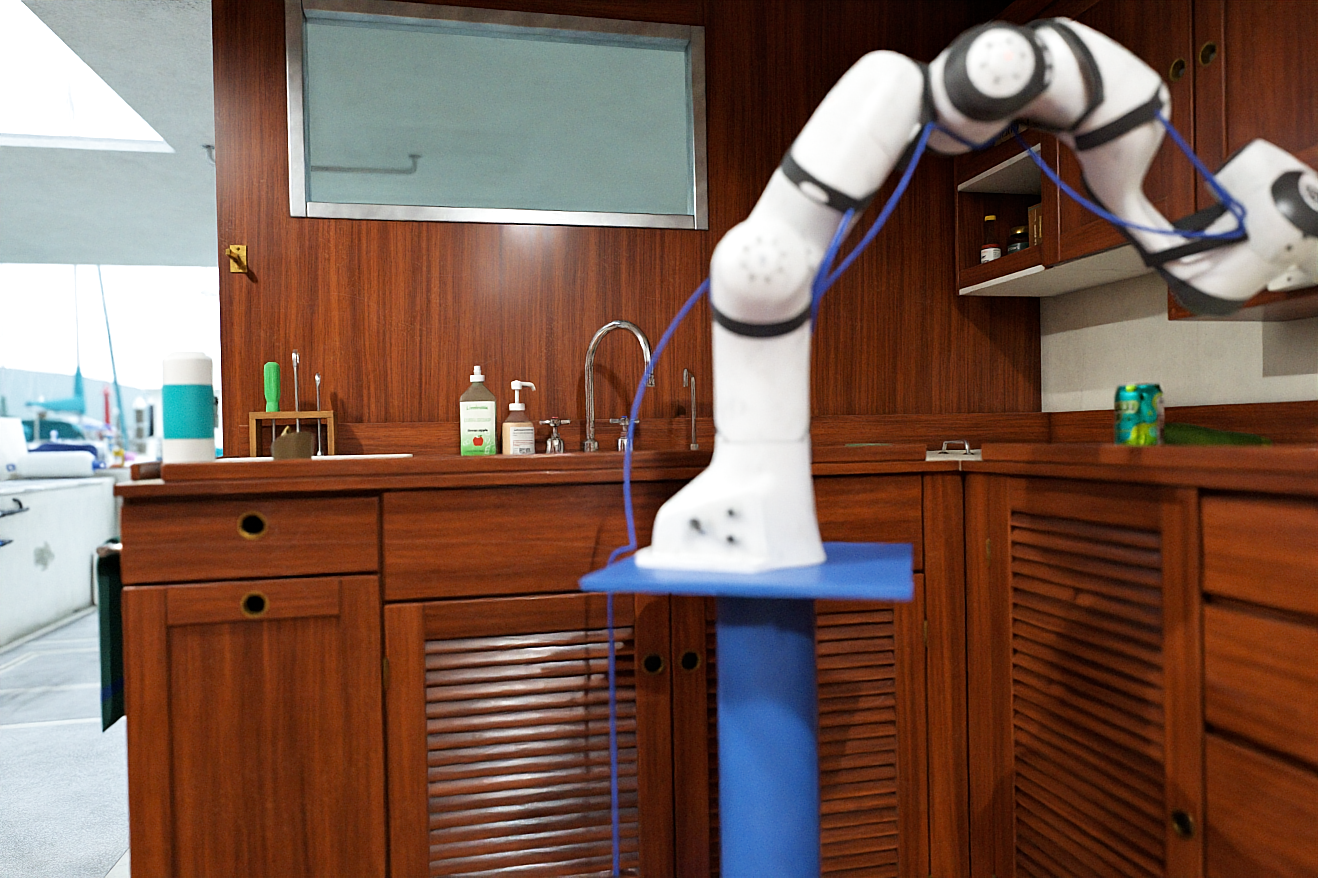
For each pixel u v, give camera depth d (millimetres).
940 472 1509
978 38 942
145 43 2648
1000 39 936
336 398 1929
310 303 1916
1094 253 1706
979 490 1471
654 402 2081
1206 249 1058
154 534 1246
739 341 994
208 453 1302
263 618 1277
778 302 949
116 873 1983
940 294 2238
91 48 2674
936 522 1508
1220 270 1061
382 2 1939
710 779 1425
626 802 1397
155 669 1247
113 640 1381
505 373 2007
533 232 2018
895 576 920
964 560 1658
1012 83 940
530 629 1360
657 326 2081
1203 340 1790
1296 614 926
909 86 1001
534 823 1369
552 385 2029
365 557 1307
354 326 1936
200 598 1259
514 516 1355
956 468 1500
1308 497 910
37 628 4612
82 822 2250
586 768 1389
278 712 1289
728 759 1034
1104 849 1201
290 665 1292
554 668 1373
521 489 1357
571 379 2039
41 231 4932
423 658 1326
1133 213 1078
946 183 2239
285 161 1904
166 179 4011
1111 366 2048
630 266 2067
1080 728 1248
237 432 1887
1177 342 1856
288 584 1284
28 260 5690
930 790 1508
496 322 2002
